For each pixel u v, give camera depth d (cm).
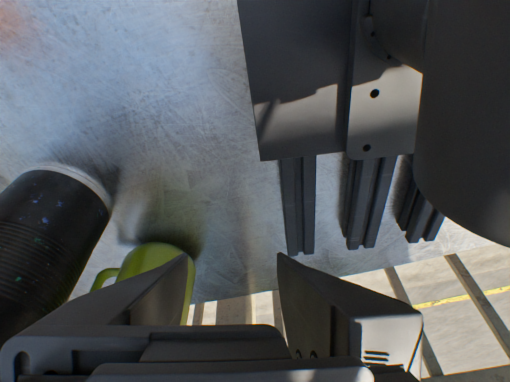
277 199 28.1
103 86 20.2
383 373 5.3
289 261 11.8
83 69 19.3
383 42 12.8
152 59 19.0
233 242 32.6
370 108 16.8
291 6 14.0
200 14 17.2
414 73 15.3
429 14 5.7
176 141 23.5
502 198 5.4
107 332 5.4
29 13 16.8
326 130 18.9
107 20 17.3
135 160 24.7
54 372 5.4
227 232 31.4
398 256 35.1
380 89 16.0
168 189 27.0
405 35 10.1
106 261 35.1
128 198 27.8
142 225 30.5
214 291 40.3
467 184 5.9
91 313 6.3
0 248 17.9
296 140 19.4
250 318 47.3
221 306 48.2
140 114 21.7
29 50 18.3
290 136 19.2
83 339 5.2
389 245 33.5
